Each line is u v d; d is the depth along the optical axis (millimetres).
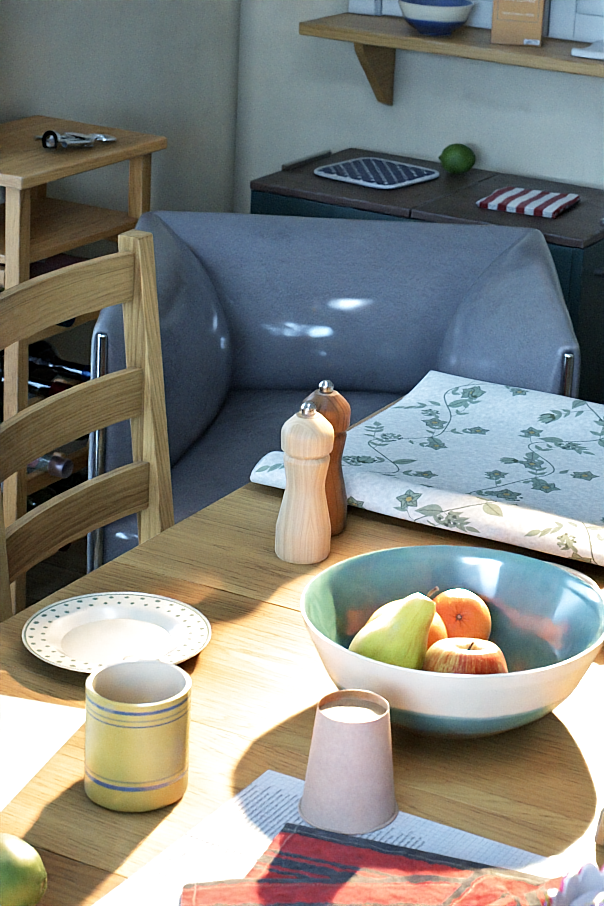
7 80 3894
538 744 1818
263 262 3549
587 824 1695
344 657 1756
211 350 3301
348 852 1622
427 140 4445
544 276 3364
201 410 3240
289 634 1996
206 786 1714
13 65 3903
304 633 2000
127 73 4236
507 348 3174
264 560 2159
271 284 3533
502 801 1721
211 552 2170
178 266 3391
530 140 4343
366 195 4041
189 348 3213
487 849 1647
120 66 4211
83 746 1765
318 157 4301
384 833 1660
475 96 4378
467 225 3659
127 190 4300
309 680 1907
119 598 2013
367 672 1745
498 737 1826
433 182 4182
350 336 3517
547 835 1674
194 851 1618
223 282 3539
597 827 1665
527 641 1938
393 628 1801
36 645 1906
